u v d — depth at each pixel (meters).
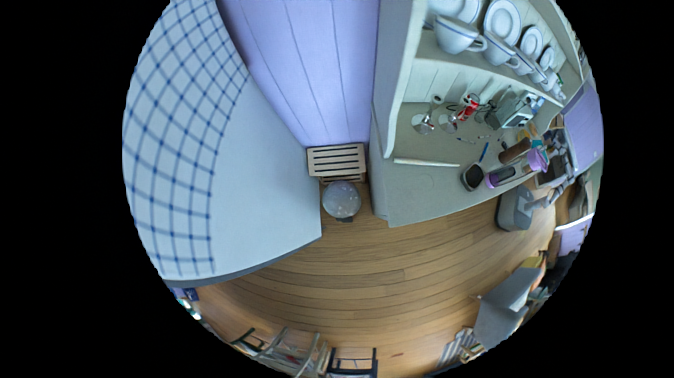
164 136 0.068
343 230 1.113
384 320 0.684
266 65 0.352
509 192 1.014
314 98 0.528
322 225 1.127
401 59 0.200
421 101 0.558
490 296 0.457
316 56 0.367
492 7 0.155
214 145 0.184
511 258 0.785
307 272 0.924
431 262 0.956
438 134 0.497
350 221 1.109
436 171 0.438
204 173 0.151
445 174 0.433
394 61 0.234
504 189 0.394
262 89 0.431
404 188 0.417
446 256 0.967
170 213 0.057
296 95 0.494
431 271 0.915
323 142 0.850
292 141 0.715
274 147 0.528
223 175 0.248
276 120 0.555
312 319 0.662
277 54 0.329
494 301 0.357
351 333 0.591
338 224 1.135
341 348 0.437
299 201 0.705
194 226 0.098
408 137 0.491
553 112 0.350
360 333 0.593
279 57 0.340
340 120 0.674
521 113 0.399
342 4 0.238
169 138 0.078
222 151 0.253
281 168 0.569
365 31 0.314
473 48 0.188
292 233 0.548
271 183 0.473
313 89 0.483
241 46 0.262
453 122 0.506
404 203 0.398
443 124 0.508
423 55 0.201
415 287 0.852
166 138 0.072
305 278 0.893
